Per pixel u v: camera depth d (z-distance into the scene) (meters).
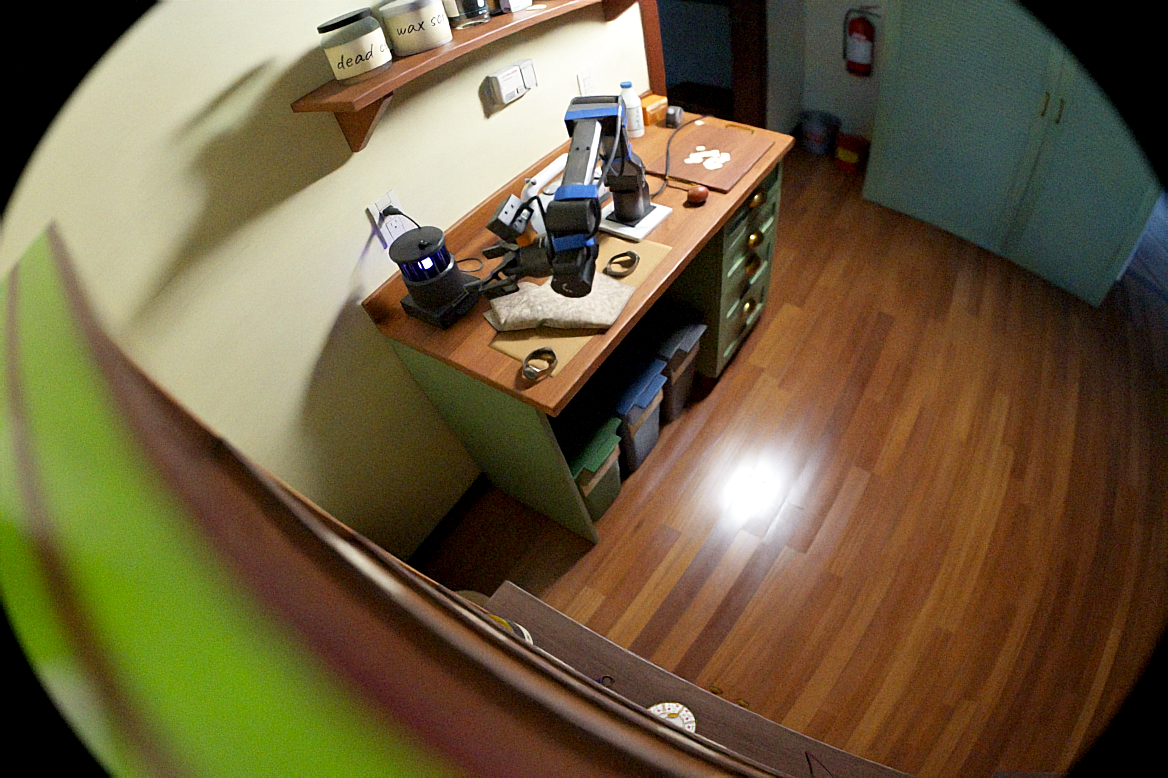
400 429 1.393
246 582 0.058
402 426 1.395
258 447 1.017
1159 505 1.356
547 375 1.001
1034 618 1.311
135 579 0.059
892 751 1.197
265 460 1.047
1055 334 1.915
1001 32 1.236
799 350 2.047
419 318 1.122
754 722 0.855
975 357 1.916
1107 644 1.148
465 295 1.099
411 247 0.977
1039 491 1.556
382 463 1.390
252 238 0.798
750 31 1.912
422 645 0.282
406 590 0.544
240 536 0.062
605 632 1.573
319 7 0.615
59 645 0.053
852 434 1.820
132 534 0.064
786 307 2.174
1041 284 2.089
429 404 1.448
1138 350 1.779
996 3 1.129
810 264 2.298
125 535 0.064
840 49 2.296
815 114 2.752
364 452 1.313
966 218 2.193
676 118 1.432
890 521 1.624
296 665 0.051
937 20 1.406
